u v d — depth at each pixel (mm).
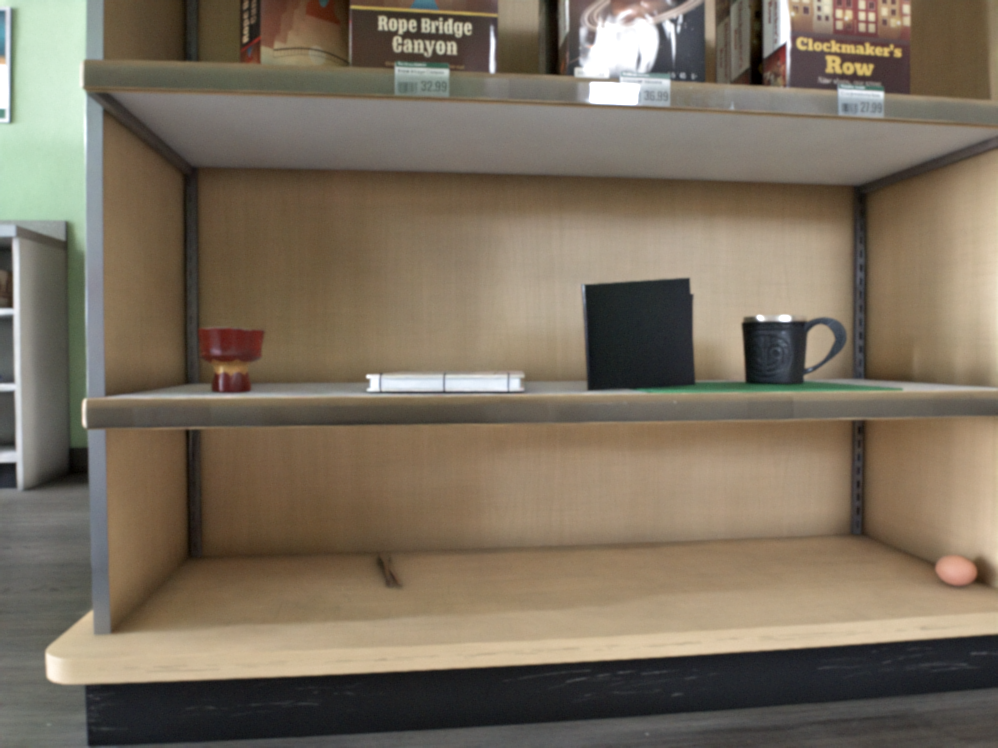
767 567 1219
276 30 978
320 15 1020
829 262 1417
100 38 908
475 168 1284
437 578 1168
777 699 1001
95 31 907
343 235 1305
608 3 946
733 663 992
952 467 1189
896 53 988
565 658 922
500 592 1100
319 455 1309
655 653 936
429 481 1334
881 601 1046
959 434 1174
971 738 907
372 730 935
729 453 1402
